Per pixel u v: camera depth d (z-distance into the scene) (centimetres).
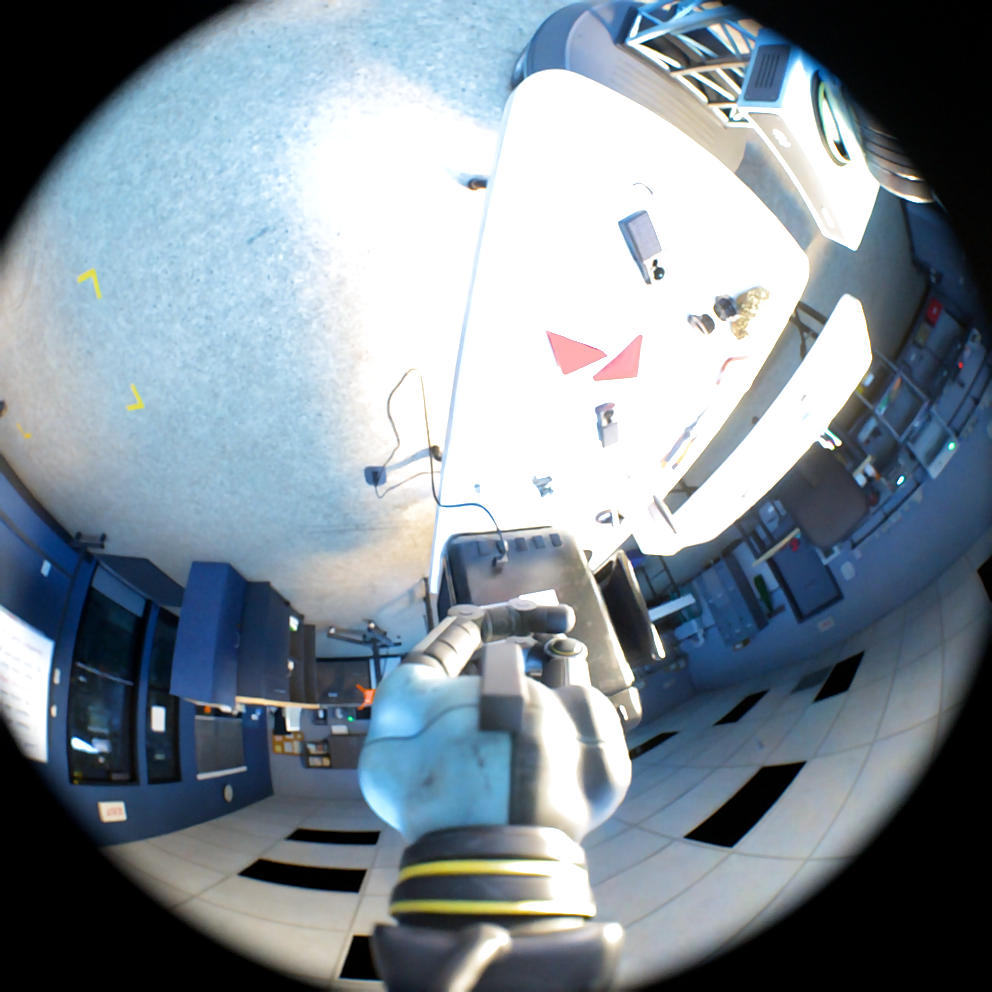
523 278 29.9
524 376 40.4
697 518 101.1
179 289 53.2
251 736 300.7
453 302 85.3
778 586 368.9
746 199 20.5
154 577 163.8
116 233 27.5
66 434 58.3
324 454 119.6
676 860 68.7
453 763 6.7
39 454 51.4
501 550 63.5
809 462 127.6
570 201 23.2
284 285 67.1
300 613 257.1
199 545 146.3
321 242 61.4
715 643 493.0
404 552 195.0
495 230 25.2
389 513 159.7
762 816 62.2
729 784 126.8
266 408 95.9
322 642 356.6
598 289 31.9
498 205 23.1
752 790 97.8
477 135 47.1
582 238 26.7
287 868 85.9
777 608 361.1
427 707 9.3
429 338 93.1
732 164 32.2
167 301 53.6
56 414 49.2
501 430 47.3
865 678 102.9
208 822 109.1
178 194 32.3
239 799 189.0
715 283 31.5
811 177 11.5
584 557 67.0
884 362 141.6
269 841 123.3
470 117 42.6
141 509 110.1
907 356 108.3
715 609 465.3
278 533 153.5
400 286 77.8
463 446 48.3
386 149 46.2
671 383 46.0
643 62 16.2
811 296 88.6
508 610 18.7
